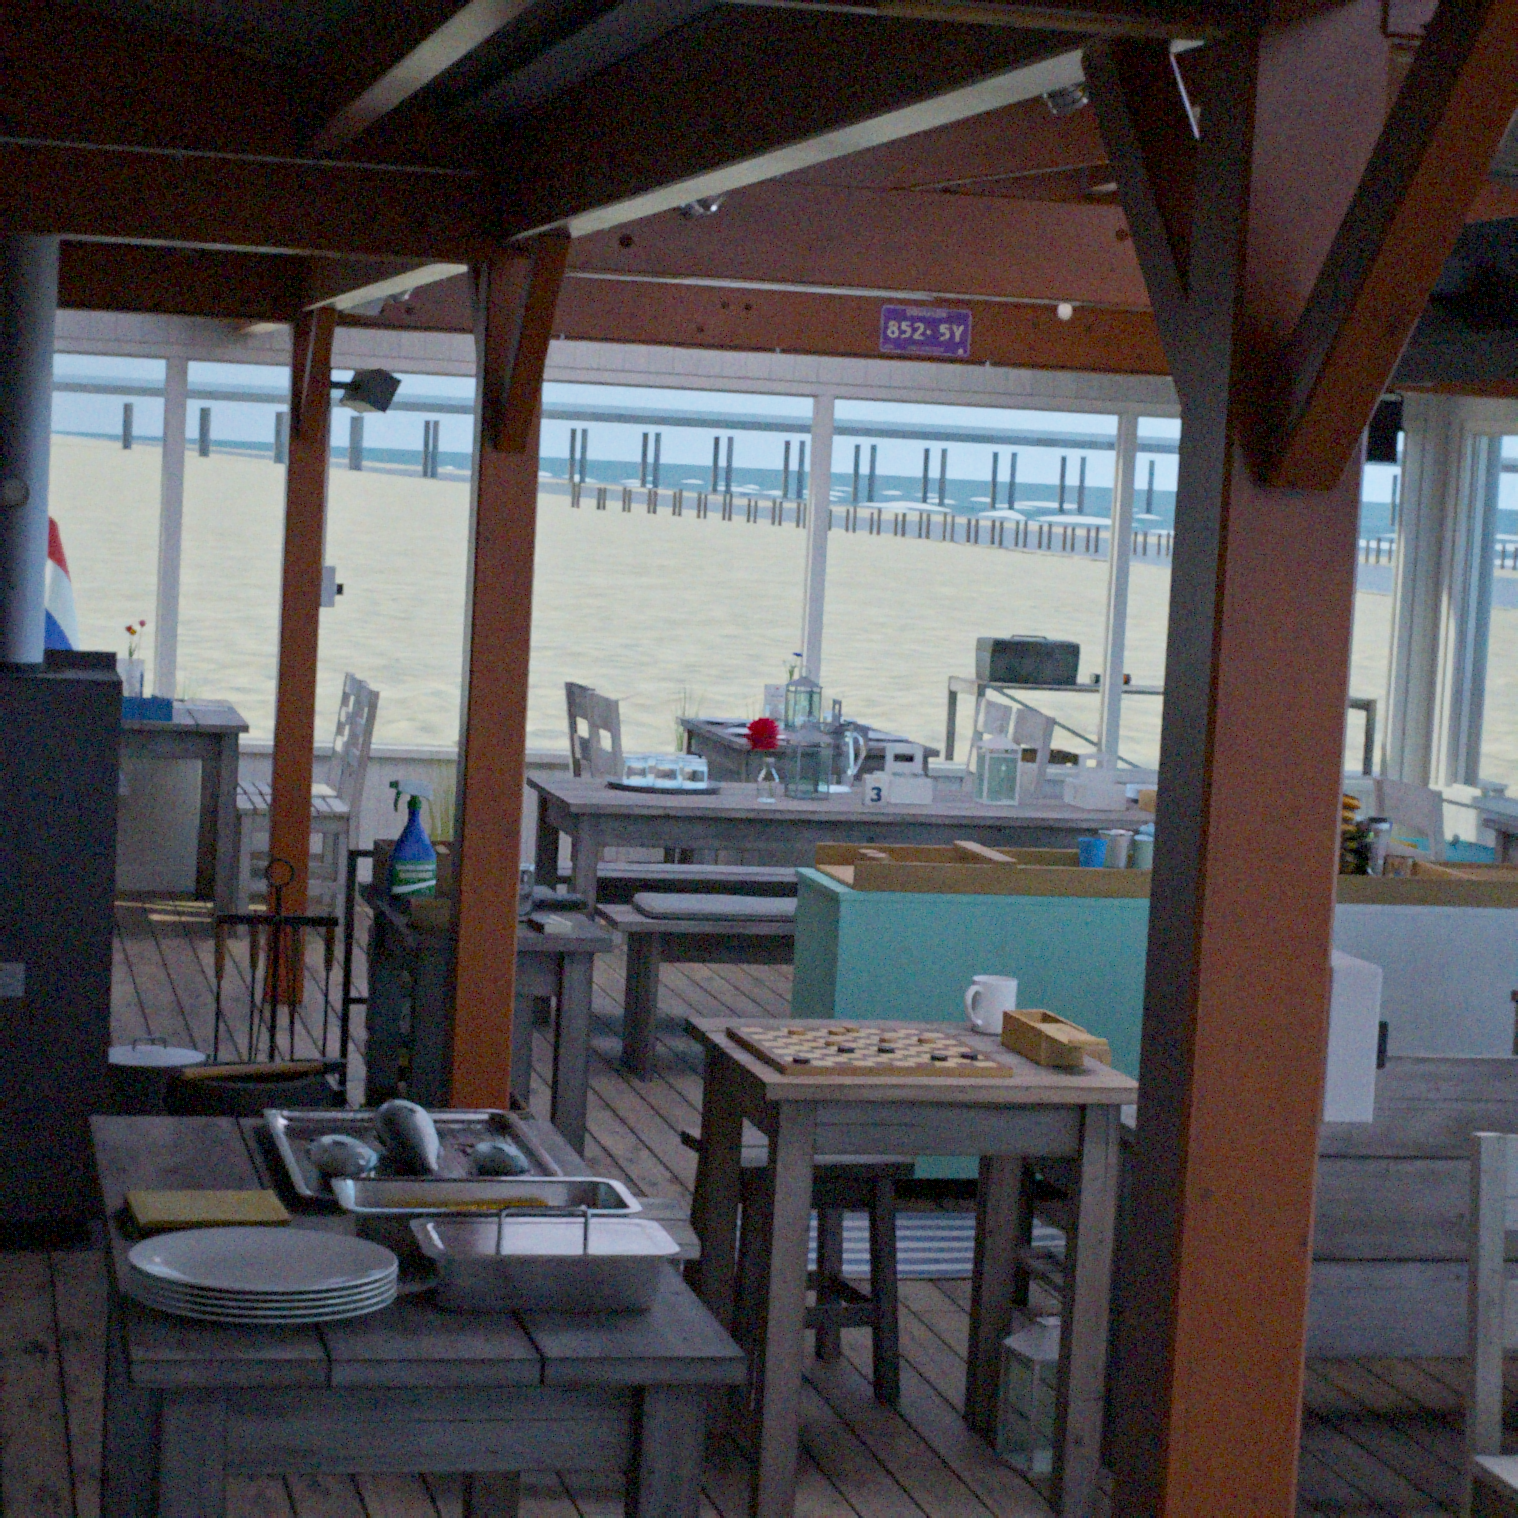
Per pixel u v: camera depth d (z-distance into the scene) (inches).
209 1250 141.16
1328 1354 232.69
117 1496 174.05
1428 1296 233.91
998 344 442.07
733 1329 257.49
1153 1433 112.03
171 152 258.64
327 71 240.98
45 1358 260.10
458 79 254.01
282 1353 131.98
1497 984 341.97
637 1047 393.30
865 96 156.68
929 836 407.91
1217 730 109.37
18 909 295.49
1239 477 108.76
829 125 163.11
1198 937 109.96
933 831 407.96
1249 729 109.60
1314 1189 111.65
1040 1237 318.87
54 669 303.20
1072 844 411.88
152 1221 149.26
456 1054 270.09
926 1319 286.85
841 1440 249.70
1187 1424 111.28
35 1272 286.49
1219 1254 110.99
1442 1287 234.08
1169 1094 111.66
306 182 261.30
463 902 269.12
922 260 272.29
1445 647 568.00
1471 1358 188.87
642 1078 389.87
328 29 246.22
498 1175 162.72
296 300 422.20
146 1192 154.81
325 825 487.89
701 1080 392.44
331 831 488.14
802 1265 227.84
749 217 268.96
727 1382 135.14
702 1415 136.38
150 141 258.52
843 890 326.95
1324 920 110.74
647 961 389.38
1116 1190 245.76
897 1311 261.13
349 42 227.32
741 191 268.64
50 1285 282.56
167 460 524.59
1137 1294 113.98
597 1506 230.85
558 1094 281.35
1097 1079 232.77
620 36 205.54
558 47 212.75
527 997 308.60
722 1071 246.99
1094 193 442.76
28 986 296.26
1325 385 104.91
